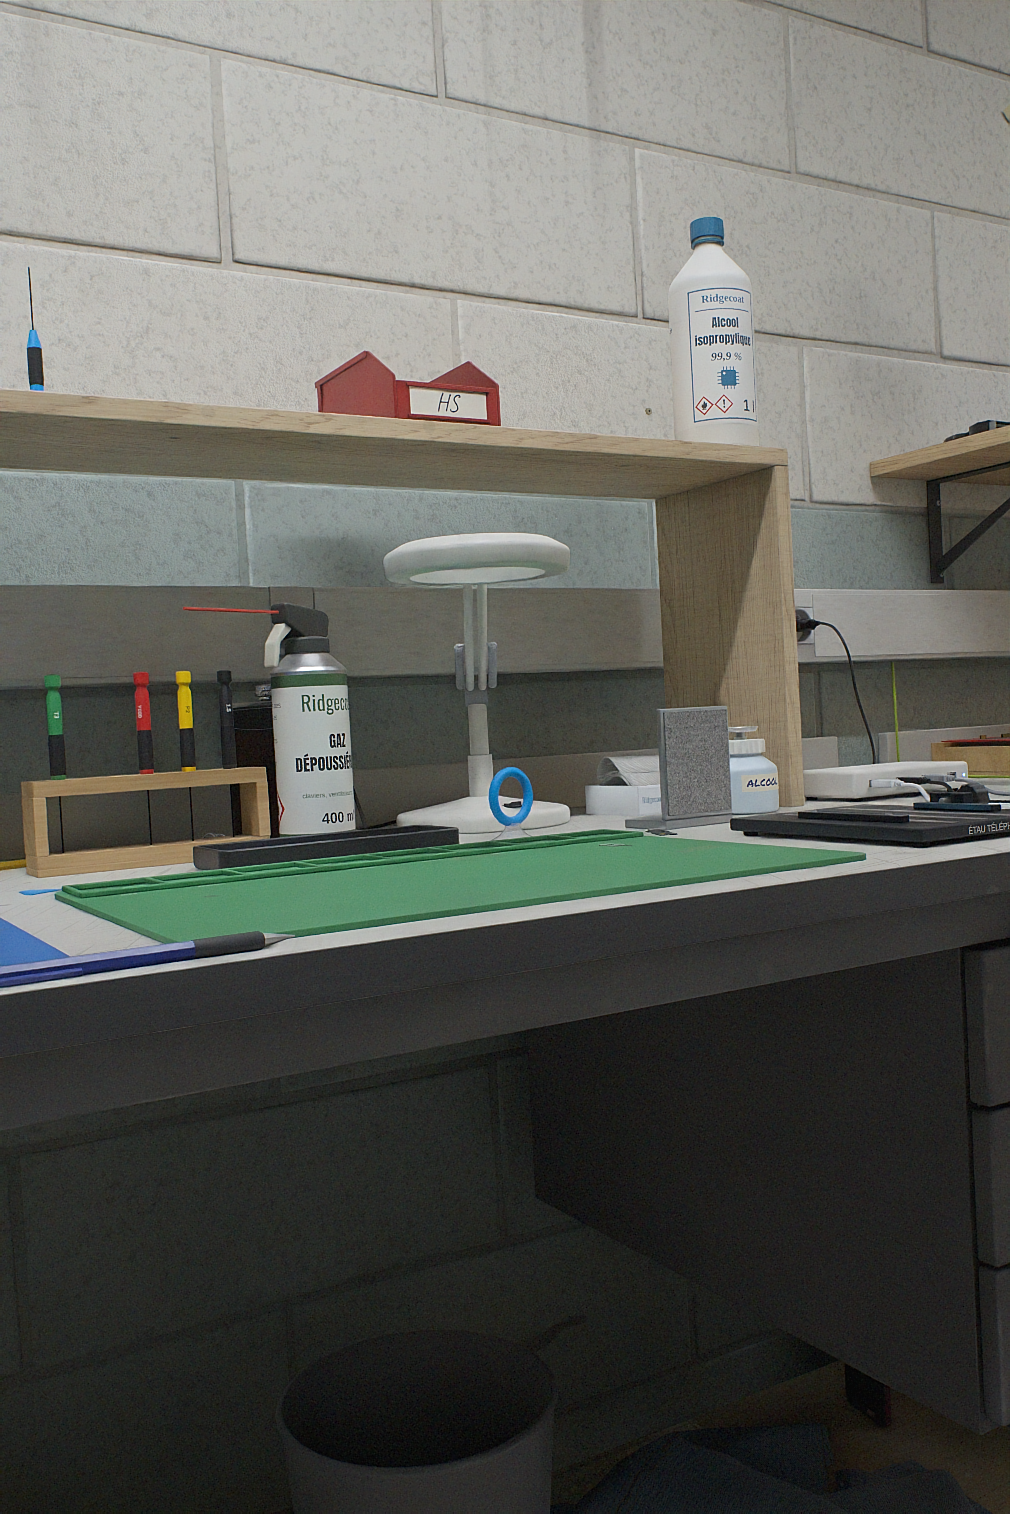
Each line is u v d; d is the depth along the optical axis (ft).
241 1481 4.368
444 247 4.759
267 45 4.431
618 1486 4.198
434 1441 3.911
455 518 4.779
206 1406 4.309
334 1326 4.534
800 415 5.621
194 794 4.230
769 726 4.453
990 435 5.247
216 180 4.342
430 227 4.730
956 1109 3.038
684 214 5.308
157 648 4.050
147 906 2.560
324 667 3.628
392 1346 3.915
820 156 5.681
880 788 4.498
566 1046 4.464
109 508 4.162
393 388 3.721
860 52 5.803
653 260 5.228
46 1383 4.058
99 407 3.254
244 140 4.384
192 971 1.942
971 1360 3.044
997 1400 2.992
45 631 3.884
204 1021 1.951
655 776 4.495
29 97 4.041
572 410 5.034
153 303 4.231
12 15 4.020
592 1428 5.068
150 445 3.572
